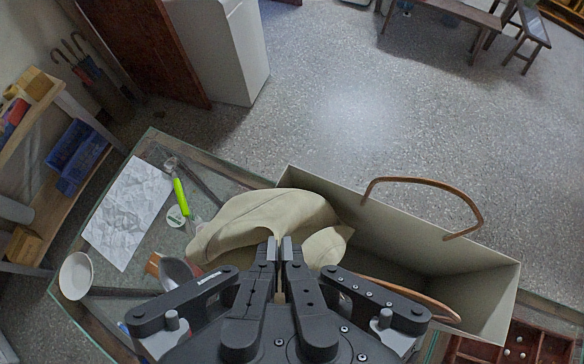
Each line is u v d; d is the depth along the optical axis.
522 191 1.485
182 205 0.493
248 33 1.414
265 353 0.072
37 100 0.966
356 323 0.107
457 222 1.431
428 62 2.028
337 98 1.866
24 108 0.947
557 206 1.417
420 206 1.489
